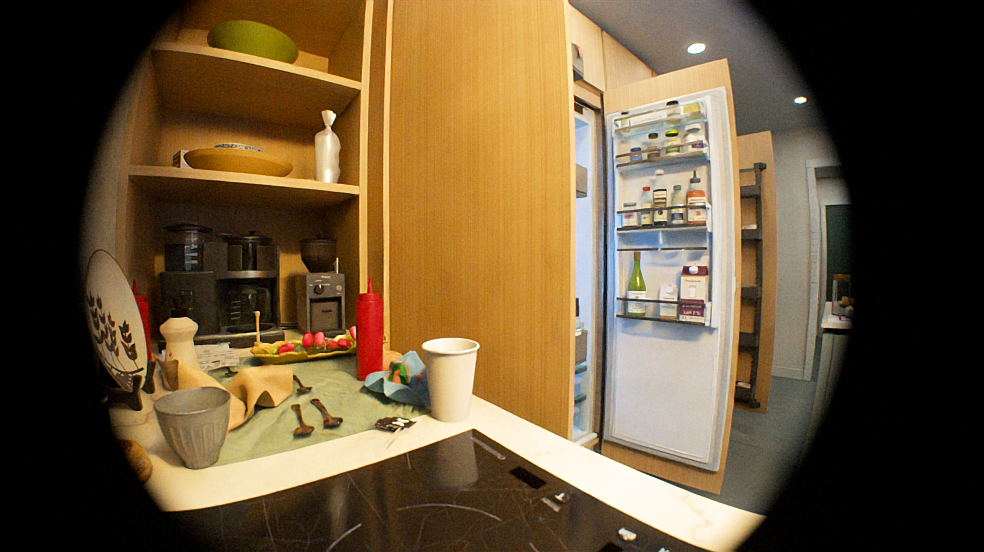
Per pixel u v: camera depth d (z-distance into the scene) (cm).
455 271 80.9
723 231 133.1
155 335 99.9
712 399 134.5
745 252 218.4
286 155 134.9
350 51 118.3
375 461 39.4
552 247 62.1
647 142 153.2
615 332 167.1
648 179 153.6
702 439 136.4
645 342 155.6
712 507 28.5
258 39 92.4
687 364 142.3
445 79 82.8
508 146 69.1
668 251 148.2
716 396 134.3
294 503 30.3
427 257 88.6
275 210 133.0
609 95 169.8
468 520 29.2
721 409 132.1
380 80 101.4
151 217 101.5
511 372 69.2
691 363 141.1
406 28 95.2
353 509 30.2
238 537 24.6
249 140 126.1
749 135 212.5
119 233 70.2
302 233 139.6
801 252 286.7
